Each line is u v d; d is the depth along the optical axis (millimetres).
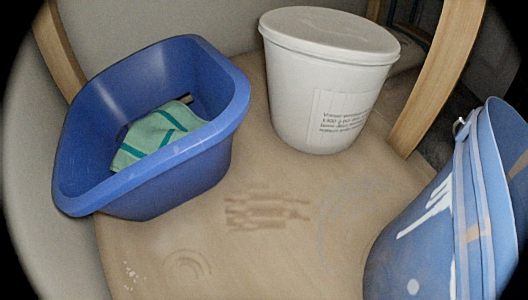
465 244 65
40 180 163
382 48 200
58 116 263
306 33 212
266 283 235
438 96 223
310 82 235
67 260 156
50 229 149
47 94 220
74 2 185
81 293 143
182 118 383
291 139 348
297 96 265
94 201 145
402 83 508
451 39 156
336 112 264
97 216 279
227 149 280
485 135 71
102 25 288
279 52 231
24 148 132
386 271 166
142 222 281
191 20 433
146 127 330
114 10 282
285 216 293
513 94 522
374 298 175
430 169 329
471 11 100
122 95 374
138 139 300
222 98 304
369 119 410
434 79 217
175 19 405
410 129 303
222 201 308
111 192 153
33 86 163
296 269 246
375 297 173
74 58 270
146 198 228
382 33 240
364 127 395
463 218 75
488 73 636
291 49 213
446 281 72
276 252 261
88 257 215
